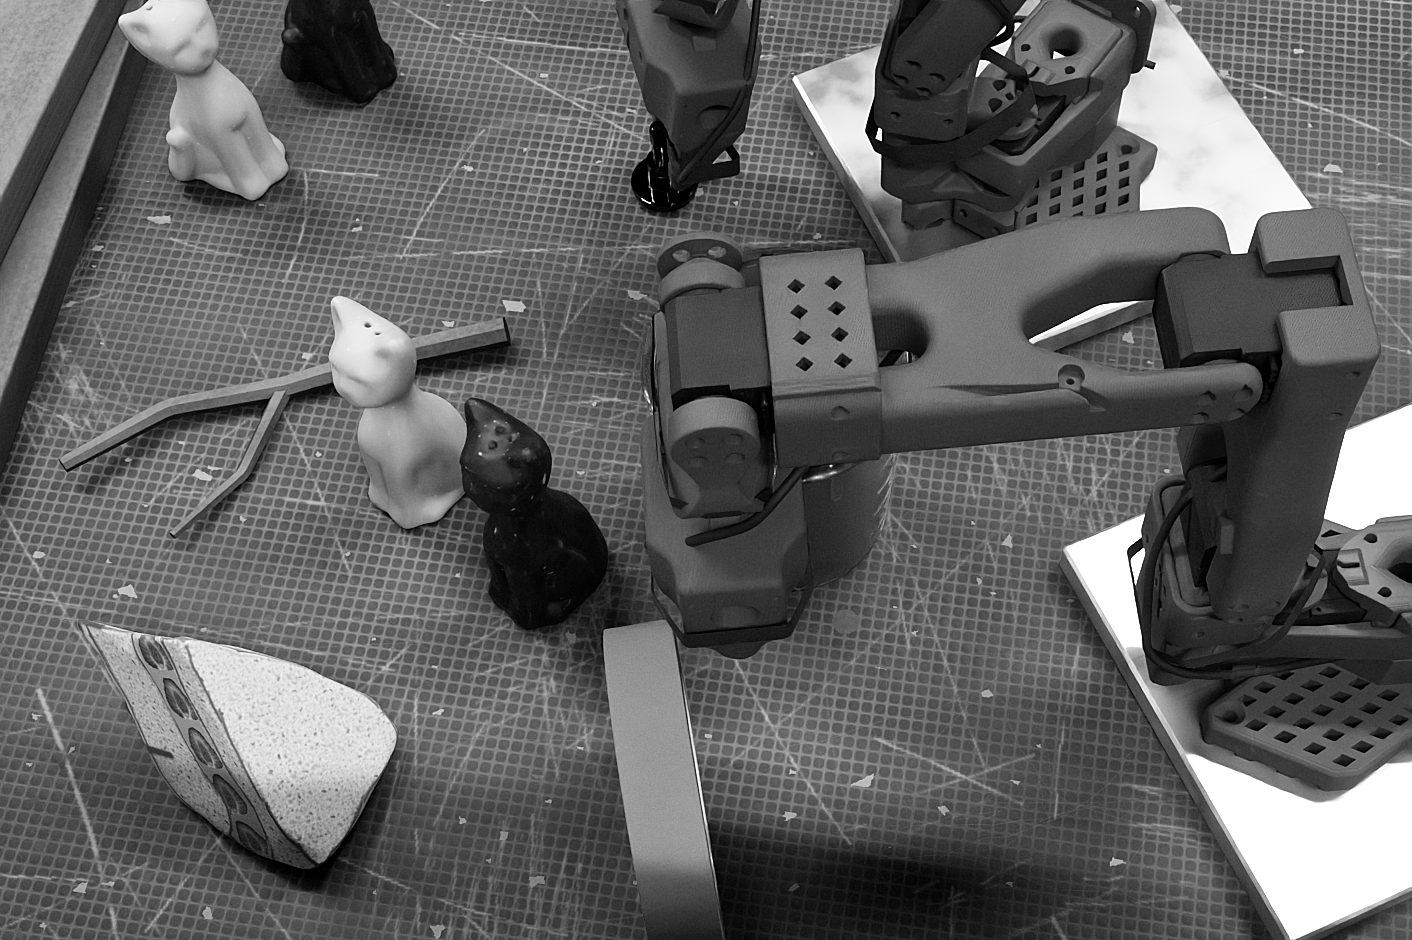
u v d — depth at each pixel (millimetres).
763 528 563
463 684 747
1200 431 603
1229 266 511
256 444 795
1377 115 859
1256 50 879
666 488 531
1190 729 710
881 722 733
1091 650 744
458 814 723
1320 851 686
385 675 750
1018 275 513
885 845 710
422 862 714
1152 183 827
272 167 857
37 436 808
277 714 680
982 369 499
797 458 508
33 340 815
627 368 812
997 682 739
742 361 497
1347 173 845
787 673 744
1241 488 554
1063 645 745
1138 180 809
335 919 706
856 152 841
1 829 727
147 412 798
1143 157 813
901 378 499
